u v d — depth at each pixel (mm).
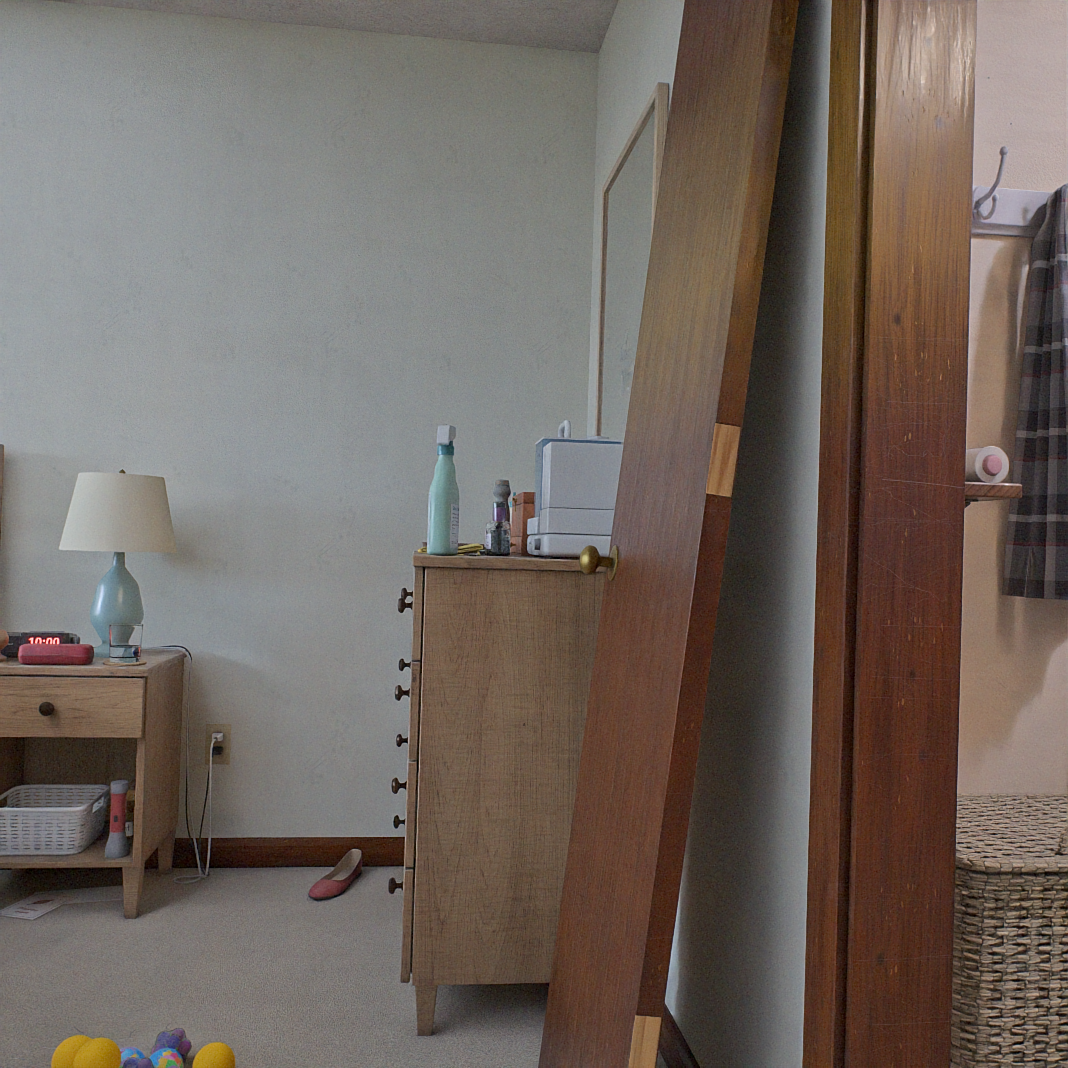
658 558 1410
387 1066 1757
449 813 1870
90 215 2767
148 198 2787
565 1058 1546
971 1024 1241
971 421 1542
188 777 2728
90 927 2334
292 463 2829
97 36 2774
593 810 1600
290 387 2831
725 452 1225
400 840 2848
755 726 1423
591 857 1565
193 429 2796
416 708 1868
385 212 2870
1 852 2395
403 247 2875
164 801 2597
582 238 2942
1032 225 1540
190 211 2801
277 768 2816
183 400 2793
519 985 2098
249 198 2822
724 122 1389
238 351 2814
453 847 1870
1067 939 1188
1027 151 1559
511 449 2909
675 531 1338
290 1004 1980
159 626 2779
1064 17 1569
